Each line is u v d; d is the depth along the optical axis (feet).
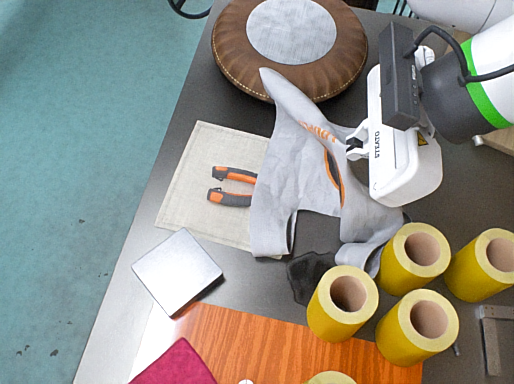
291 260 2.464
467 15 2.370
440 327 2.044
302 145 2.620
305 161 2.608
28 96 6.303
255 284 2.399
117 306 2.322
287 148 2.625
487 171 2.756
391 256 2.151
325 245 2.509
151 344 2.240
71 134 6.073
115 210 5.637
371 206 2.305
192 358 2.206
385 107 1.598
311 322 2.239
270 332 2.288
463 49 1.605
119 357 2.219
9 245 5.389
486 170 2.759
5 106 6.218
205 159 2.705
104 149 5.998
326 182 2.574
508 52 1.461
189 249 2.376
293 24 2.929
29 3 7.045
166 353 2.212
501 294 2.434
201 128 2.797
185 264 2.338
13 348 4.902
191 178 2.647
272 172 2.576
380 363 2.248
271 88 2.468
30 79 6.427
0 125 6.086
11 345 4.914
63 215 5.580
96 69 6.551
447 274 2.414
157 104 6.340
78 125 6.137
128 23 6.949
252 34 2.878
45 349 4.914
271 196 2.516
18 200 5.638
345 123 2.863
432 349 1.918
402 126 1.598
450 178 2.725
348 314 1.964
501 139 2.791
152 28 6.927
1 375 4.781
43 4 7.047
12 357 4.862
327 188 2.574
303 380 2.200
